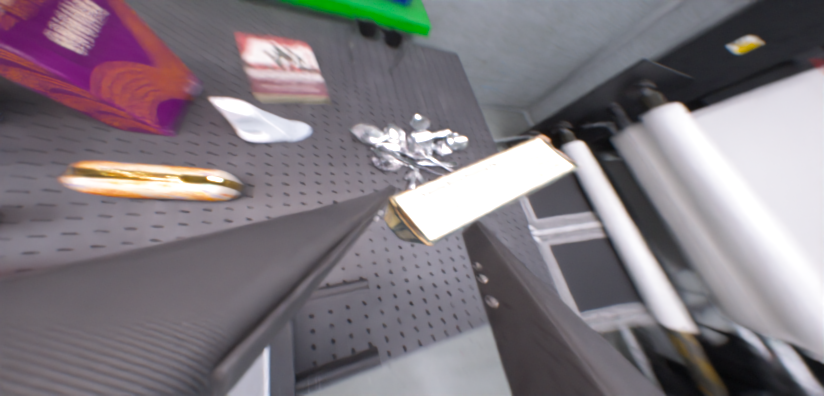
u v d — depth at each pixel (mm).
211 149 287
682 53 1100
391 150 387
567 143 1331
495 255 65
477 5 959
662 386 1110
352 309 272
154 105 246
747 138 947
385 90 444
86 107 215
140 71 227
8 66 163
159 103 251
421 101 469
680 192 1007
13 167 217
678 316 977
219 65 337
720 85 1008
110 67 202
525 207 1257
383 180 360
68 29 174
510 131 1800
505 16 1030
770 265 750
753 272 797
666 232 1769
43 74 171
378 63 469
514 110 1940
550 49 1282
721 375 1135
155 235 234
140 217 236
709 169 846
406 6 537
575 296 1109
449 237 362
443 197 81
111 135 255
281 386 205
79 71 182
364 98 415
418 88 483
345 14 486
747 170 957
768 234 751
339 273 283
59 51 170
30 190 215
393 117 423
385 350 267
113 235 223
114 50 204
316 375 223
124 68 213
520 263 60
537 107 1867
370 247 310
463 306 324
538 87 1654
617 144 1266
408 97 460
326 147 347
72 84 182
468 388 940
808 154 831
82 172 198
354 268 291
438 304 312
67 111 249
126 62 214
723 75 996
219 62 339
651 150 1078
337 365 239
